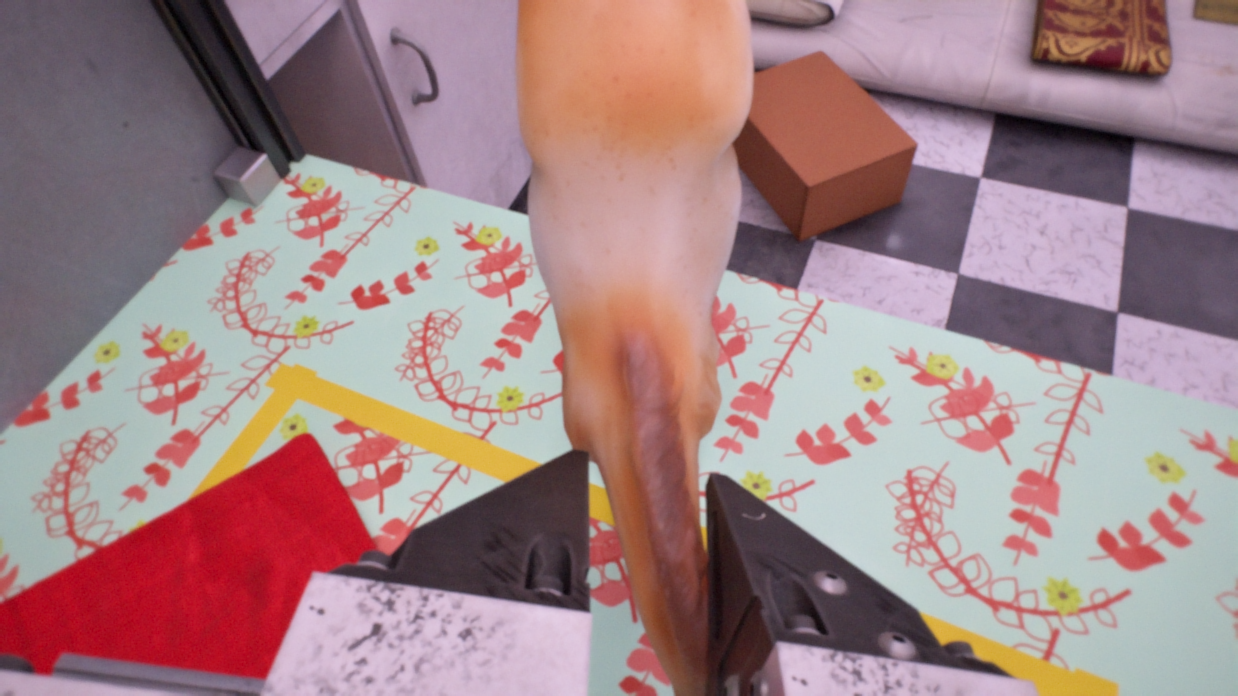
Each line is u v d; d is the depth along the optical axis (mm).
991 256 1378
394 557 132
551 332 489
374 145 1128
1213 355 1231
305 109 1126
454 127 1197
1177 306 1288
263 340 504
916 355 457
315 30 907
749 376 458
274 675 102
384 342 495
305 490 432
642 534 167
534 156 163
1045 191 1453
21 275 461
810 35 1635
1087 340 1265
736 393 453
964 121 1578
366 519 427
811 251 1420
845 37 1622
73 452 467
